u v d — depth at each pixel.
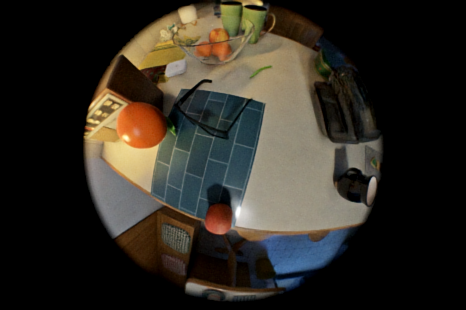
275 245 0.973
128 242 0.282
